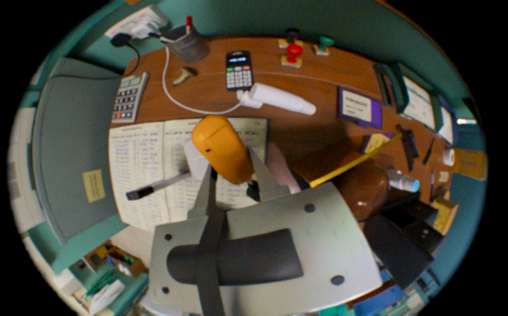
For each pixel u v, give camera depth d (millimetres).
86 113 223
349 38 156
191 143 236
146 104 271
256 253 52
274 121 254
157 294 51
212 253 57
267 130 256
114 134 279
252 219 80
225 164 135
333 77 220
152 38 186
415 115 186
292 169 219
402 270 93
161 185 184
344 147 184
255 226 76
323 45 171
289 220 72
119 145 283
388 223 182
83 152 248
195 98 259
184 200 287
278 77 235
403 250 117
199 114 265
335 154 175
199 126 102
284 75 232
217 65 240
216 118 106
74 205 209
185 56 206
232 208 278
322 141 251
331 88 226
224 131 113
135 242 1415
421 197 235
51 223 101
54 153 139
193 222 91
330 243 54
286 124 253
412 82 160
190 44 171
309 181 135
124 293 811
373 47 147
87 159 267
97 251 1191
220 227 75
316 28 161
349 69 208
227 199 275
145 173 286
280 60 225
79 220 216
